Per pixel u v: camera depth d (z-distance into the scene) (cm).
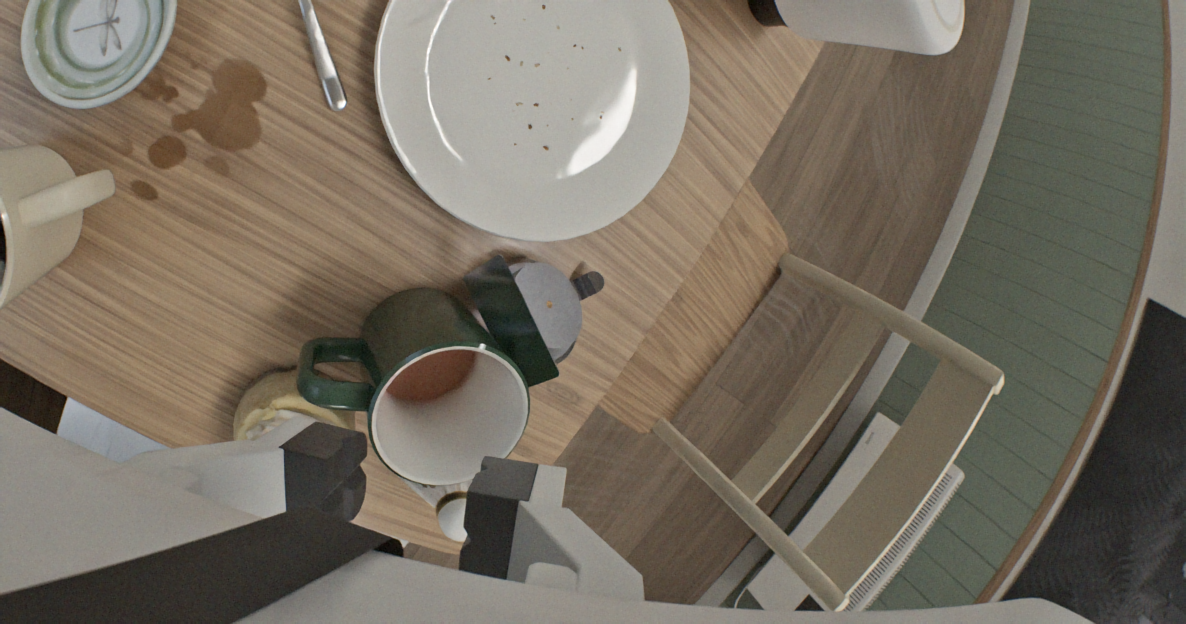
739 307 79.1
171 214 27.0
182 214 27.2
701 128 33.7
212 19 23.5
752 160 35.7
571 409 39.7
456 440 30.6
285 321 31.4
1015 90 131.1
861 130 128.3
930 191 148.2
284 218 29.1
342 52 26.3
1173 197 59.9
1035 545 90.3
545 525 7.0
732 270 76.0
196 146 26.0
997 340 126.5
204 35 23.7
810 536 158.6
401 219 31.0
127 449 43.1
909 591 123.7
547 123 30.2
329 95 26.7
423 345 24.6
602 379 39.4
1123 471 68.5
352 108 27.7
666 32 28.9
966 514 117.1
